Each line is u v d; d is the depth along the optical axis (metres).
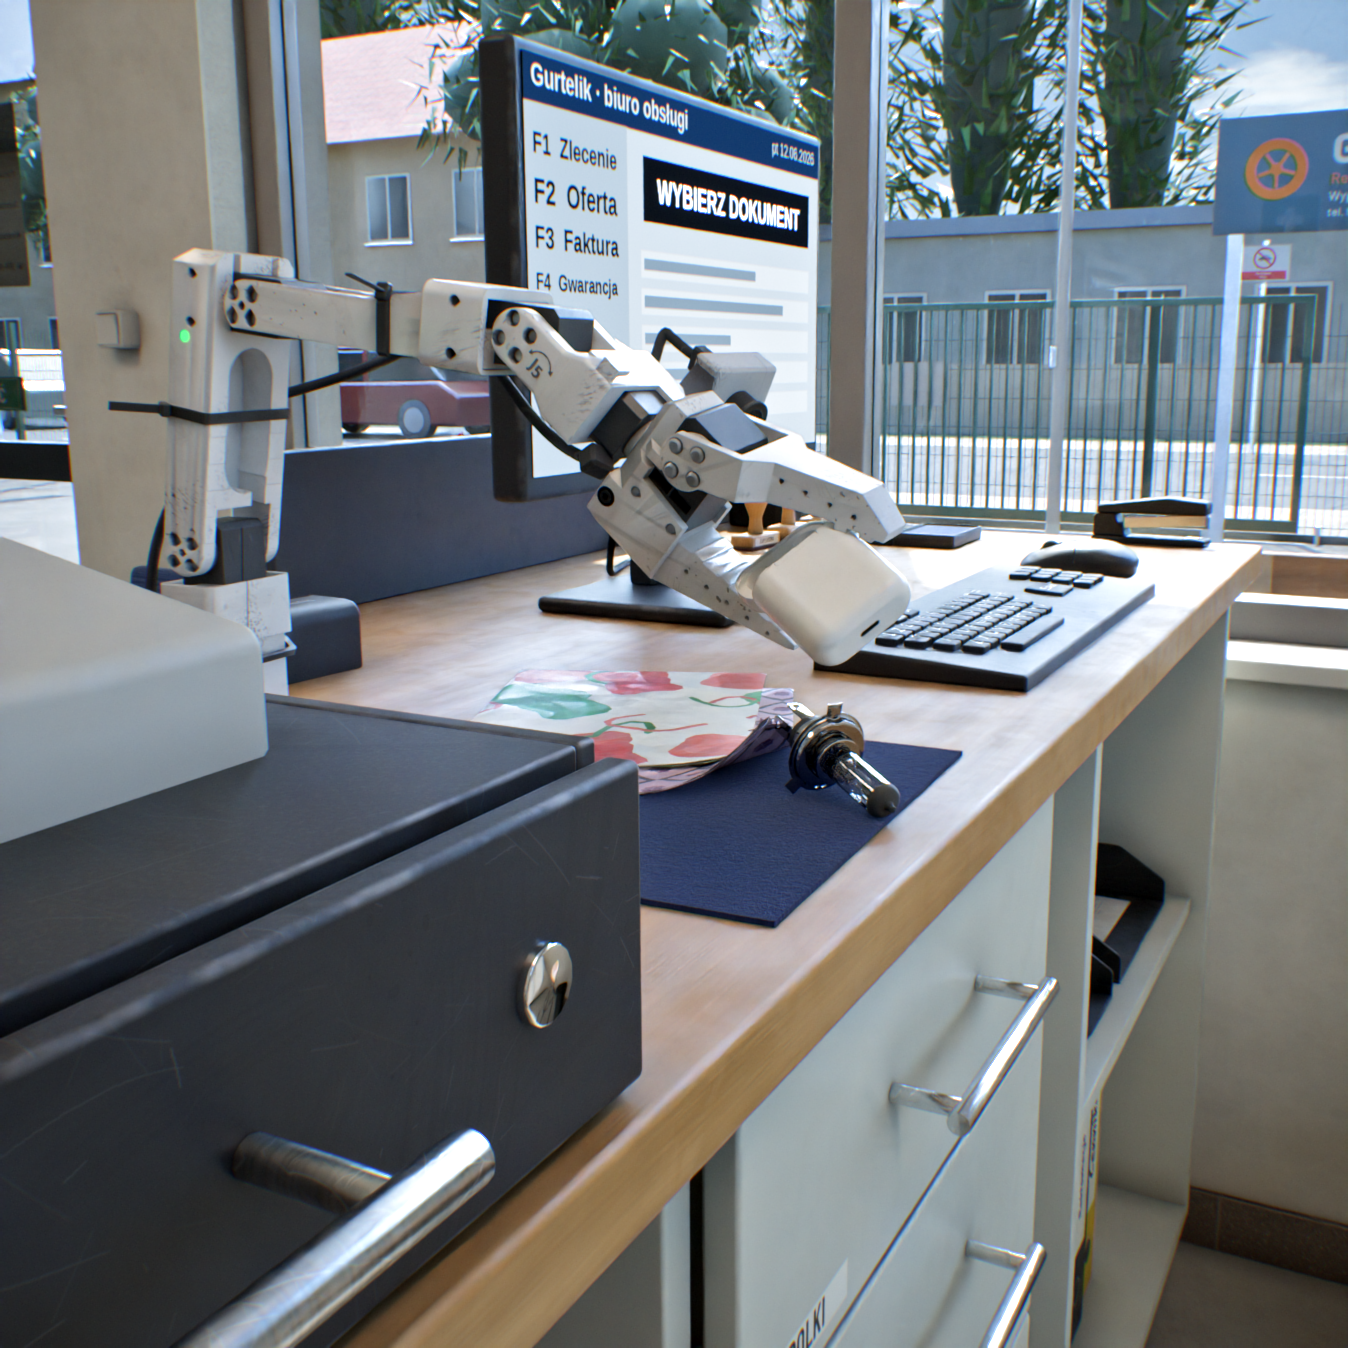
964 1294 0.783
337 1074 0.296
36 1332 0.235
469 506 1.390
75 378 2.616
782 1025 0.484
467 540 1.392
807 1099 0.545
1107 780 1.753
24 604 0.369
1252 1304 1.783
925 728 0.829
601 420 0.556
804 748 0.678
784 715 0.854
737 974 0.498
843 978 0.533
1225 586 1.384
